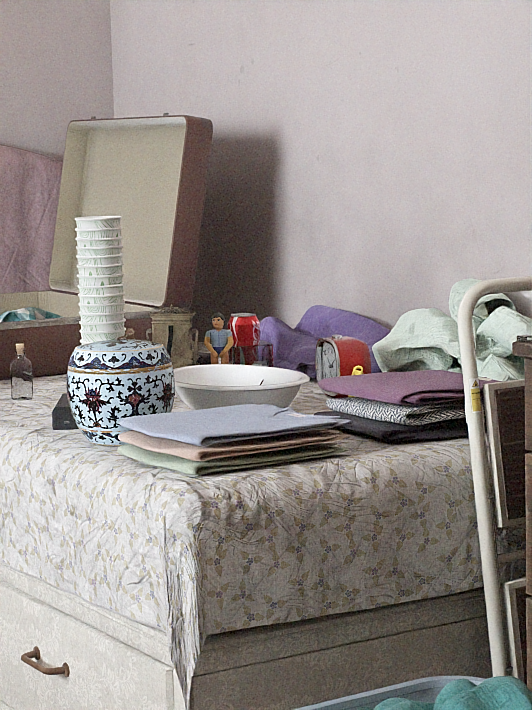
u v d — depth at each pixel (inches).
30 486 107.36
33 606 111.46
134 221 153.15
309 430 102.95
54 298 160.57
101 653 103.39
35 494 106.89
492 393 100.49
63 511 103.63
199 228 142.43
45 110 169.87
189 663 93.62
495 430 100.47
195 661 93.21
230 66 153.91
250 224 153.37
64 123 171.04
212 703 95.32
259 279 152.89
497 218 124.46
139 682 99.41
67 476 102.88
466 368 100.15
